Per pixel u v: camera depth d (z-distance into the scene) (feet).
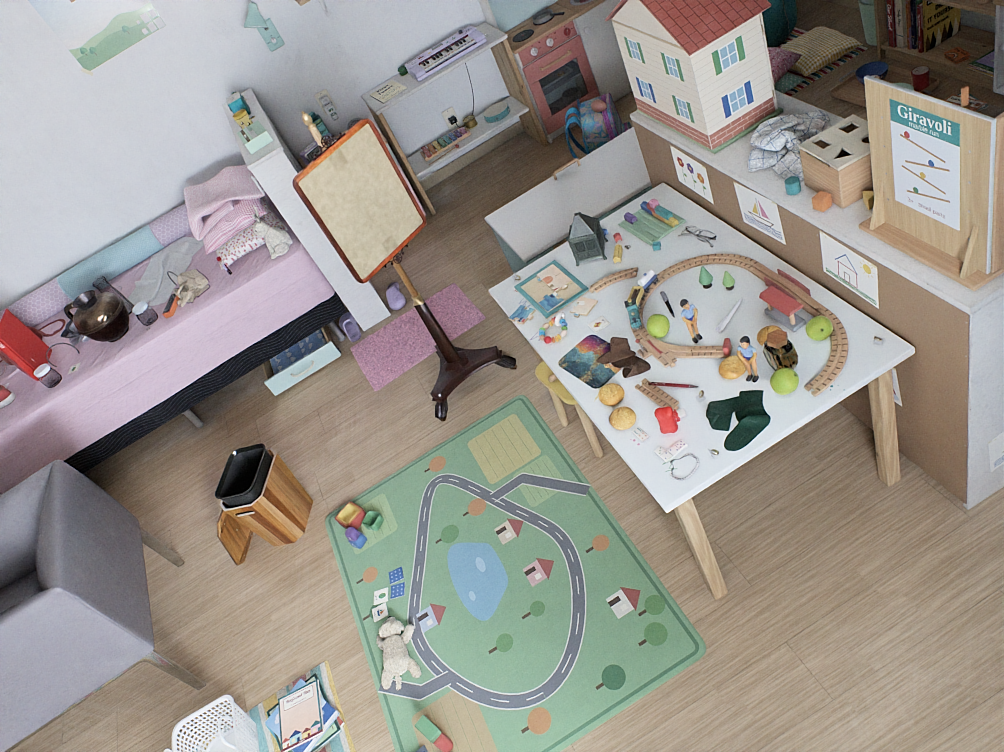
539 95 14.428
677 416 6.730
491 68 14.944
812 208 7.008
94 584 8.366
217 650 9.698
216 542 11.035
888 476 7.719
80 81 12.491
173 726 9.172
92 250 13.926
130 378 12.032
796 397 6.607
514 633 8.300
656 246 8.566
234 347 12.432
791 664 7.061
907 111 5.527
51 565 8.094
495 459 10.081
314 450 11.583
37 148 12.757
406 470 10.556
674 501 6.373
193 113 13.370
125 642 8.474
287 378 12.710
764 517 8.132
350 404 11.997
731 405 6.796
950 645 6.682
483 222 14.093
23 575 9.540
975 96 11.353
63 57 12.233
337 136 14.396
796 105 8.171
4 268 13.529
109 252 13.600
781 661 7.111
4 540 9.238
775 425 6.497
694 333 7.552
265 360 12.794
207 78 13.166
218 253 12.395
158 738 9.137
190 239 13.727
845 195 6.769
